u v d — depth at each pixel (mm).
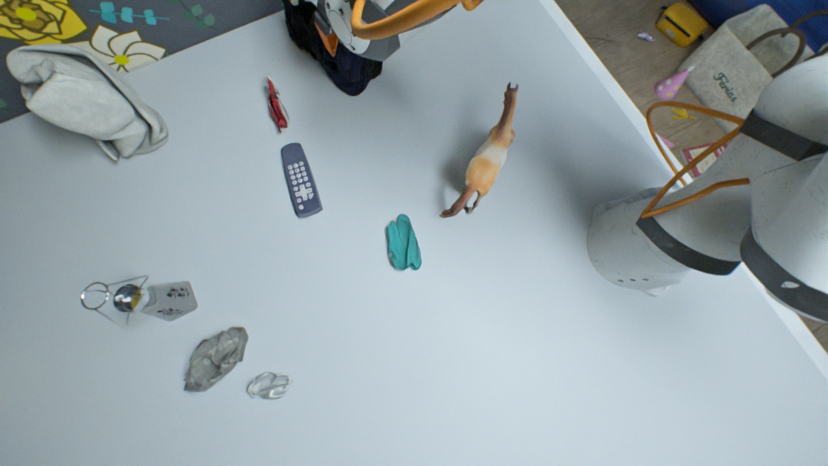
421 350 608
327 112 734
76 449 576
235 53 777
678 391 585
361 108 736
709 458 558
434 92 743
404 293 634
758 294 624
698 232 427
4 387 603
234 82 758
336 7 347
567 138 710
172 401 593
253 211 680
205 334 621
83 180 703
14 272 656
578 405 581
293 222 672
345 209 678
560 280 636
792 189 303
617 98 736
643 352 601
